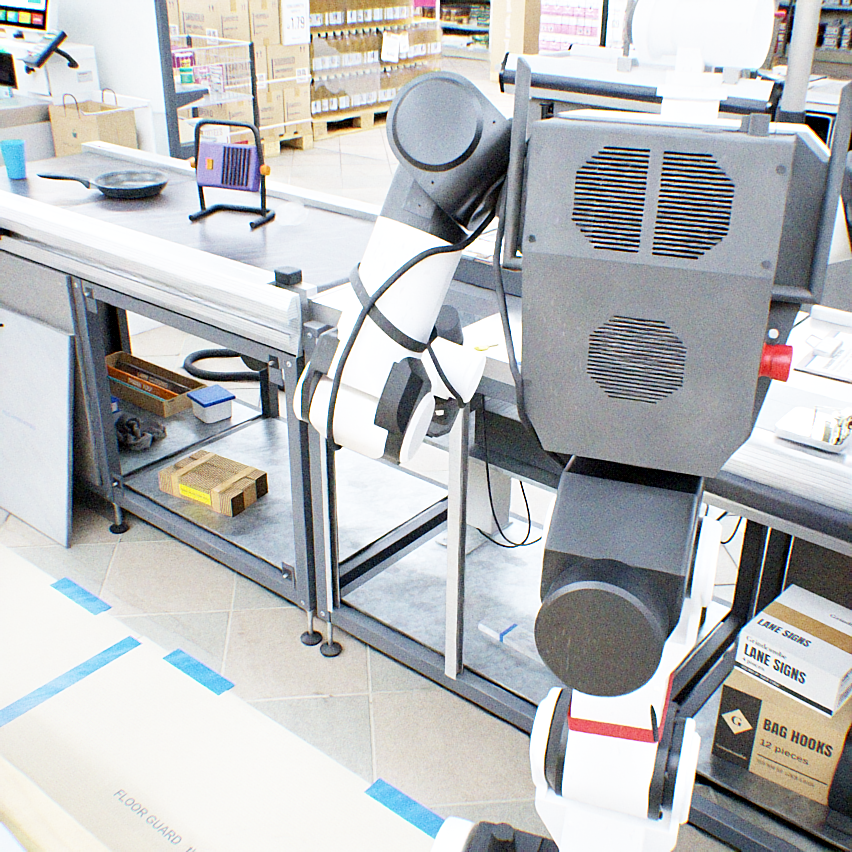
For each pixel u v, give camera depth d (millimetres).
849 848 1749
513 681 2114
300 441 2193
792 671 1812
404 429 1013
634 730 1188
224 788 2034
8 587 2621
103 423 2708
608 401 880
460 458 1899
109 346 3617
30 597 2585
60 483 2745
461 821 1736
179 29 6822
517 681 2114
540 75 4789
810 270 853
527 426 924
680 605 914
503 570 2470
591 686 907
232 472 2756
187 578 2675
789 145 744
